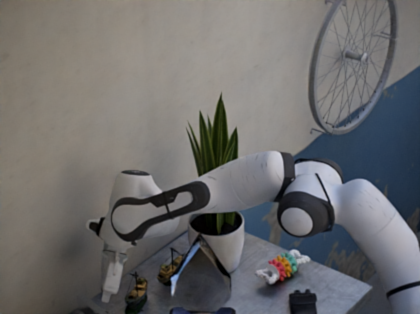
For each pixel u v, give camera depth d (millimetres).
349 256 3785
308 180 2093
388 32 3477
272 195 2132
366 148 3613
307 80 3130
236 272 2660
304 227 2048
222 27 2687
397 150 3838
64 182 2374
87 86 2335
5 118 2156
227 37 2719
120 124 2474
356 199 2052
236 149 2535
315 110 3098
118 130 2475
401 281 2064
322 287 2593
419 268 2066
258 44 2850
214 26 2657
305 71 3104
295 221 2046
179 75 2602
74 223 2449
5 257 2288
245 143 2955
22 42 2127
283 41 2950
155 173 2650
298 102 3127
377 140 3667
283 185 2113
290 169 2118
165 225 2285
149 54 2479
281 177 2107
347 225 2080
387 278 2086
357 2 3235
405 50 3630
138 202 2214
